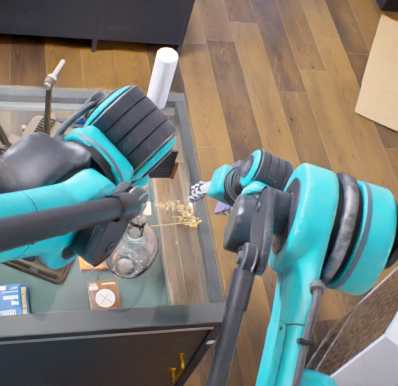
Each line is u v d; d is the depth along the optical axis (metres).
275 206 0.510
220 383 0.449
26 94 1.420
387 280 1.912
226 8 3.281
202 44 3.077
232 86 2.960
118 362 1.337
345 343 1.805
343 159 2.864
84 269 1.458
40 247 0.418
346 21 3.471
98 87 2.754
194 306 1.221
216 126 2.791
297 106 2.990
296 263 0.503
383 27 3.508
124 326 1.164
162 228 1.553
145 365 1.386
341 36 3.383
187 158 1.427
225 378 0.451
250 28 3.236
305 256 0.498
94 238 0.441
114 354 1.289
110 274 1.477
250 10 3.321
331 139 2.919
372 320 1.669
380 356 1.442
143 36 2.834
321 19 3.426
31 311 1.381
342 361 1.649
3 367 1.246
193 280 2.325
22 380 1.334
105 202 0.368
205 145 2.712
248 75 3.030
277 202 0.521
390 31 3.503
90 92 1.469
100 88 2.753
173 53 1.365
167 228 1.597
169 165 1.331
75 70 2.778
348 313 2.175
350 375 1.566
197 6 3.234
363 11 3.564
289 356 0.479
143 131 0.509
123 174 0.496
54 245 0.437
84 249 0.458
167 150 0.525
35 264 1.148
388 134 3.032
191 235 2.435
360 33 3.439
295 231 0.494
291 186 0.546
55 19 2.671
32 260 0.462
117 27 2.765
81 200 0.442
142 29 2.798
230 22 3.224
